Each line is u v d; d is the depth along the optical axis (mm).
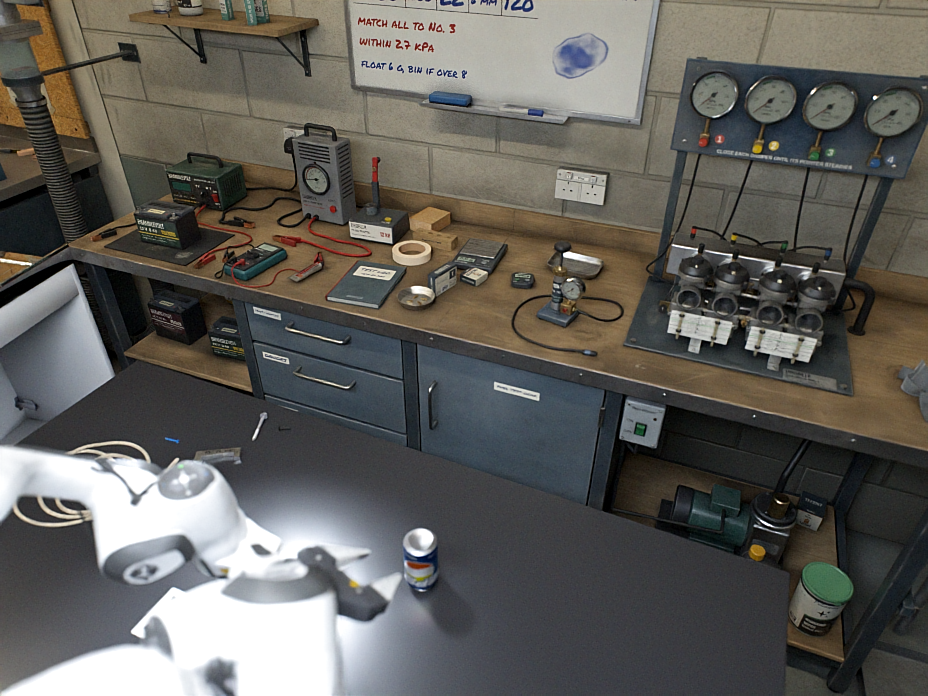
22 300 1866
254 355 1991
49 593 1254
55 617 1214
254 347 1970
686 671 1144
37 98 2044
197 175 2155
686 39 1680
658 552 1344
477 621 1214
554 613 1229
